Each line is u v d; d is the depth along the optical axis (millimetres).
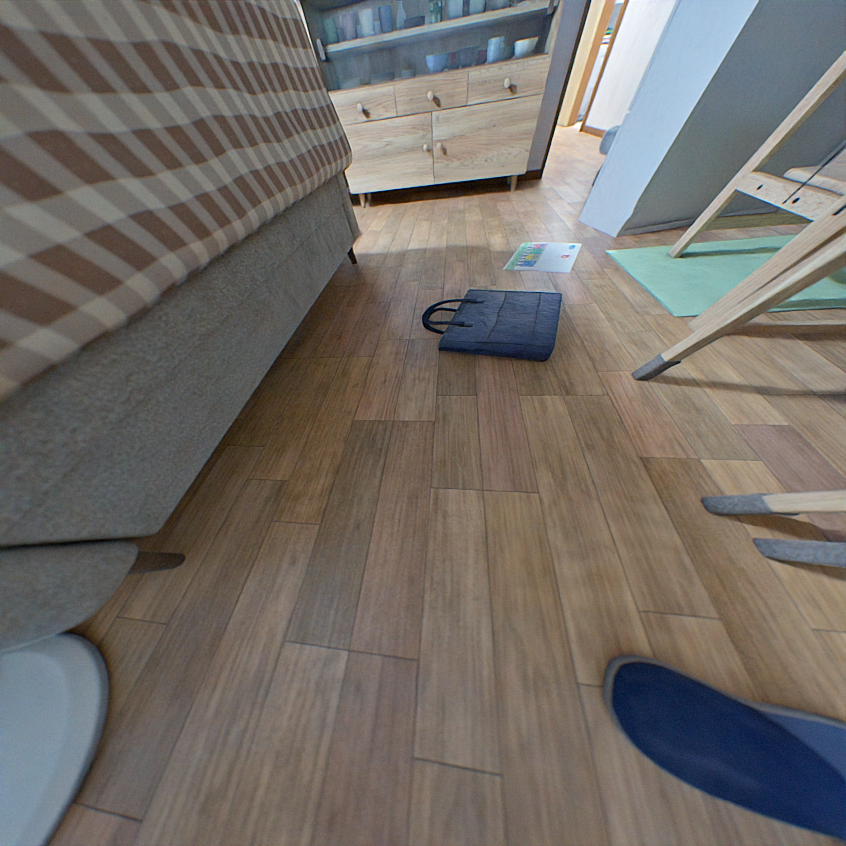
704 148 844
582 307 787
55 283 208
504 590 367
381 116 1391
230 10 398
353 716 306
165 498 369
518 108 1335
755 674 294
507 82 1244
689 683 273
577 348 672
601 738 277
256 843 259
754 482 422
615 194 1032
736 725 241
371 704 311
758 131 822
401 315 869
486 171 1584
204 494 517
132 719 325
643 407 536
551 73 1411
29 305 196
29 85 206
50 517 262
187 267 313
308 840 257
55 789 279
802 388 525
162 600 405
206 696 331
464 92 1295
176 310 369
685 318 703
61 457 263
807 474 421
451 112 1362
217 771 291
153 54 292
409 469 504
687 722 247
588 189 1558
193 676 344
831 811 202
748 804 218
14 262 192
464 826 253
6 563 235
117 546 318
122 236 252
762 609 327
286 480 517
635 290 815
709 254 898
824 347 586
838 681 285
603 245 1045
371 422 589
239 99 400
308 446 565
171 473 376
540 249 1080
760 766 222
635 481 443
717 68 674
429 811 260
